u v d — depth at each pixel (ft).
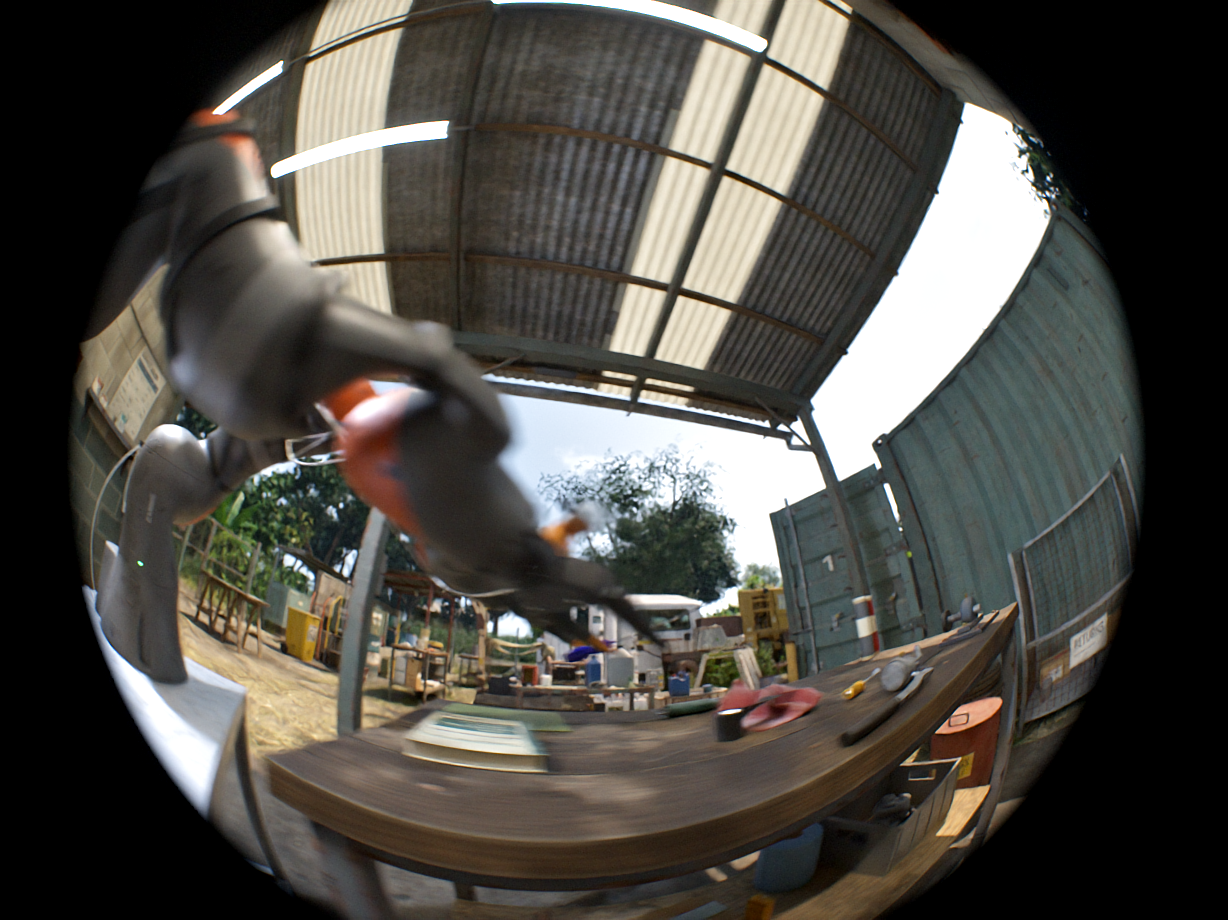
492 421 0.833
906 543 6.057
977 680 0.793
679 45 2.193
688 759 0.985
